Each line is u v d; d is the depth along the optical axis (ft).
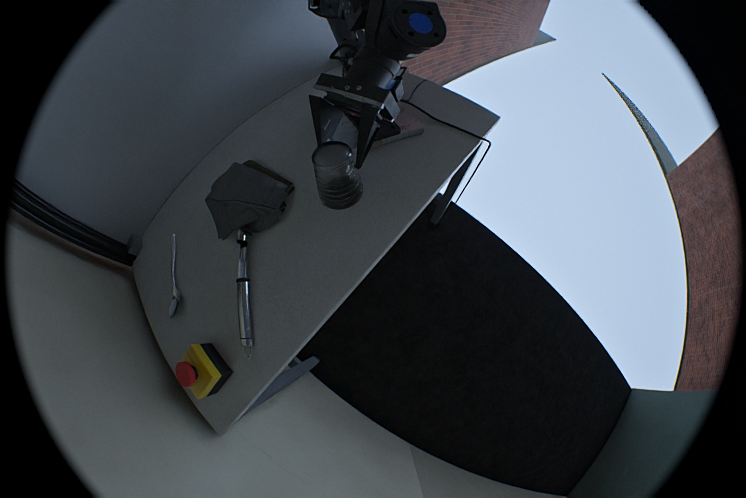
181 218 1.163
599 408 2.287
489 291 3.334
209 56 0.709
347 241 1.079
